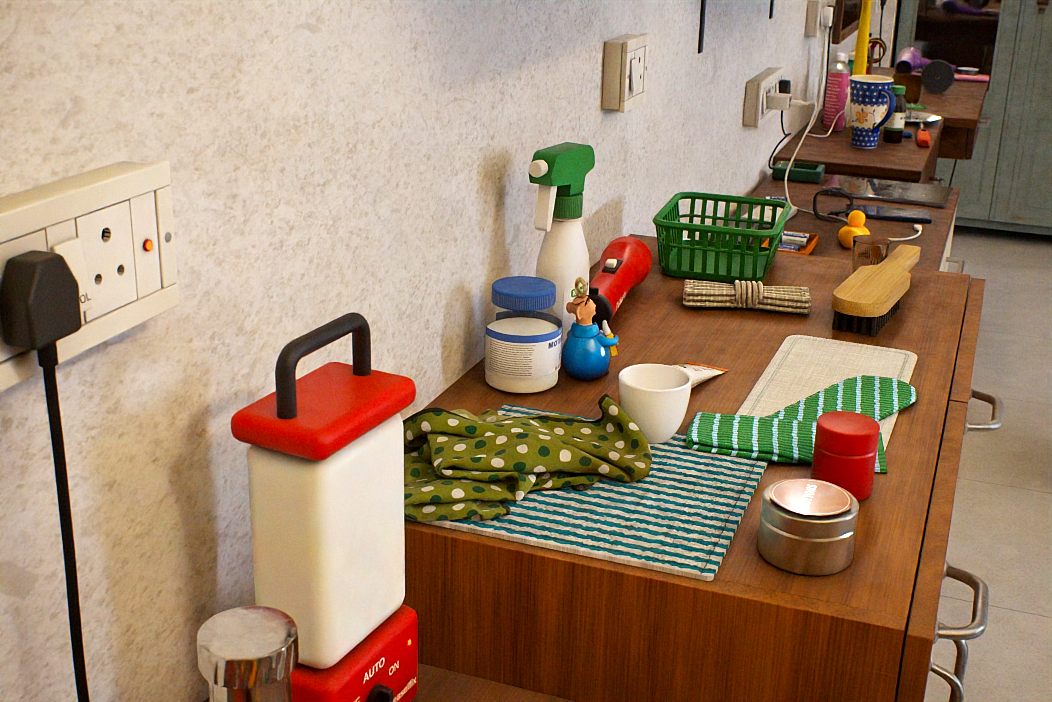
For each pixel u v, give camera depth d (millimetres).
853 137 2942
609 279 1447
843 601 898
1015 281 4756
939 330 1448
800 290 1496
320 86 938
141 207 713
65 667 755
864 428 1029
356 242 1027
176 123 781
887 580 927
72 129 695
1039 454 3313
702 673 932
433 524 988
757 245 1556
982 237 5338
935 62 3693
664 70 1852
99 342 694
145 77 747
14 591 704
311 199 949
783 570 937
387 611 857
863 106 2892
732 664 920
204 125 809
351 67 978
